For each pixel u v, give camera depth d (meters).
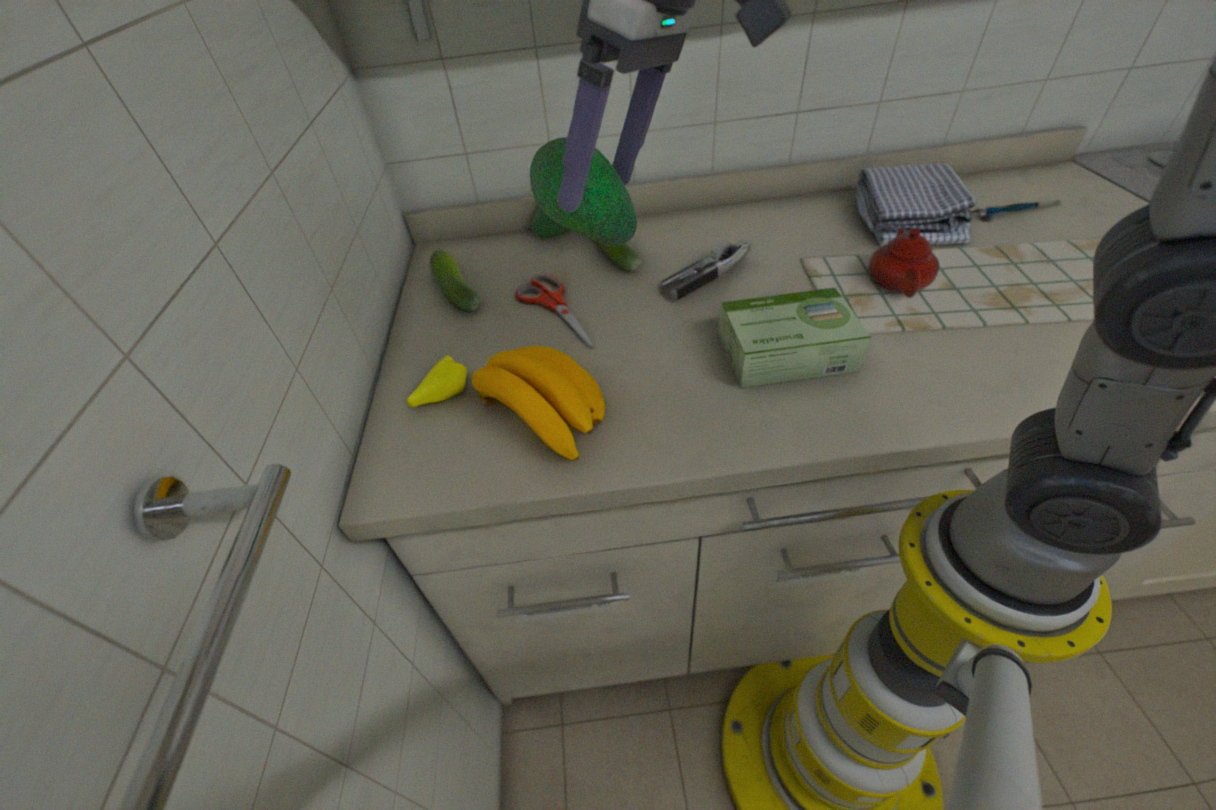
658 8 0.349
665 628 1.017
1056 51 0.960
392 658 0.724
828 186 1.065
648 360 0.769
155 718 0.357
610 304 0.869
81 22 0.370
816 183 1.058
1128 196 0.972
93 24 0.380
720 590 0.928
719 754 1.188
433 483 0.646
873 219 0.925
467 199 1.028
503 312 0.876
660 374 0.747
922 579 0.542
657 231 1.018
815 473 0.641
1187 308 0.306
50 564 0.303
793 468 0.629
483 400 0.719
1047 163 1.083
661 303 0.860
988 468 0.748
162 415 0.393
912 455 0.636
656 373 0.749
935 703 0.691
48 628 0.298
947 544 0.539
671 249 0.970
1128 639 1.291
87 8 0.376
